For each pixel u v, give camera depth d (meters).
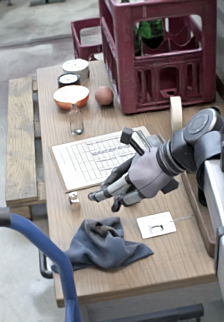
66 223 1.332
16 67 3.912
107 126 1.669
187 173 1.439
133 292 1.161
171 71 1.757
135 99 1.674
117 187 0.969
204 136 0.854
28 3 5.020
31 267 2.322
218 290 1.277
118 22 1.529
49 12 4.768
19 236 2.485
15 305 2.156
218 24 1.732
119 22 1.528
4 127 3.259
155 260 1.209
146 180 0.939
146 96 1.767
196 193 1.375
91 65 2.015
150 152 0.957
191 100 1.720
